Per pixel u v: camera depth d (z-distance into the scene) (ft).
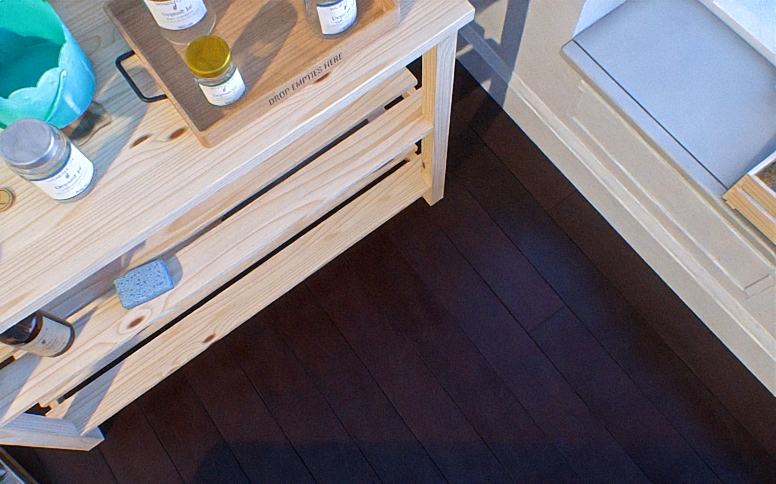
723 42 4.846
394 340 5.788
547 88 5.651
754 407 5.467
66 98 3.454
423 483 5.407
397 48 3.660
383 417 5.587
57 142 3.156
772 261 4.383
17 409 4.297
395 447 5.506
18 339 3.860
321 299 5.941
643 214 5.513
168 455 5.590
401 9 3.739
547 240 6.004
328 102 3.575
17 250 3.395
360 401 5.638
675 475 5.335
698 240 5.138
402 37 3.681
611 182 5.624
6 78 3.710
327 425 5.591
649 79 4.786
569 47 4.907
